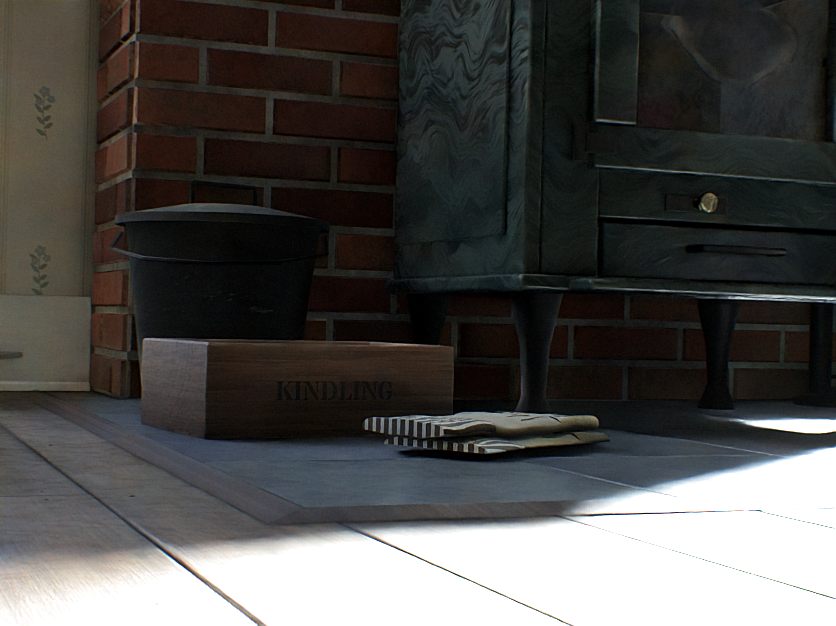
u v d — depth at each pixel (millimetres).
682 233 1785
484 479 1165
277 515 944
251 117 2185
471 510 991
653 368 2453
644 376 2445
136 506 990
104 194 2307
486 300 2334
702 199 1751
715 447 1534
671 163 1748
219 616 638
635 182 1757
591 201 1734
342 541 859
